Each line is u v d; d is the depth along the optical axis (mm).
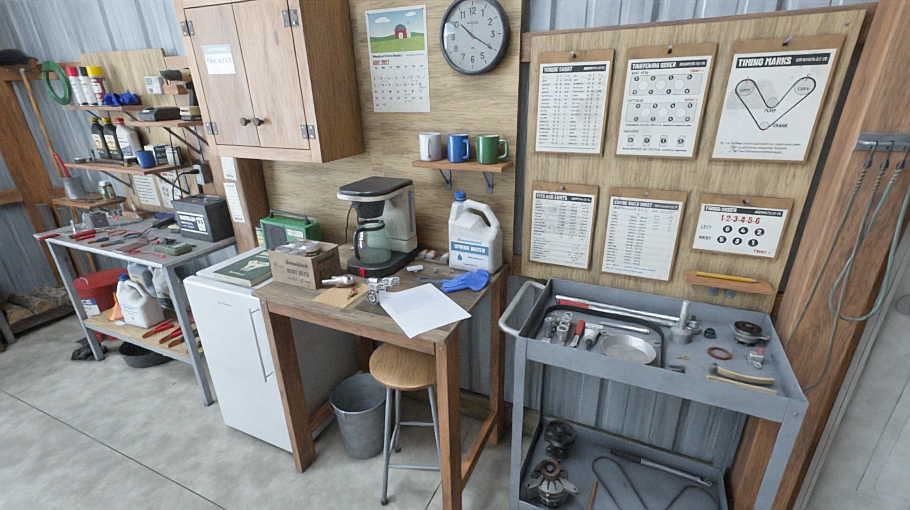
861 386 1341
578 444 1820
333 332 1999
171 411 2240
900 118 998
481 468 1858
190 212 2144
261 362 1679
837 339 1208
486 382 2056
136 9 2170
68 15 2410
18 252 3190
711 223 1338
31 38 2631
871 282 1129
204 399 2256
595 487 1618
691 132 1274
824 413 1374
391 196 1535
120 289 2424
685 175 1330
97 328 2509
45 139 2784
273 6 1444
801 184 1216
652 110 1297
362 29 1625
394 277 1527
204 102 1747
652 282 1491
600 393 1814
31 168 3136
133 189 2656
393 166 1784
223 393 1982
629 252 1477
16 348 2836
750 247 1316
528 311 1812
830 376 1249
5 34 2730
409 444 1990
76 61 2531
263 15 1474
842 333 1198
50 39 2579
